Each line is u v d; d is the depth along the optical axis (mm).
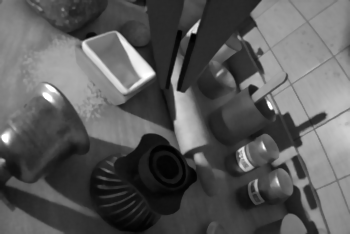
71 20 289
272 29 683
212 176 358
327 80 552
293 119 608
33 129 153
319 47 573
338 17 536
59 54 288
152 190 218
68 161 236
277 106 637
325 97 552
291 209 551
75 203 219
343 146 507
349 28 514
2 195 119
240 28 775
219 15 65
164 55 83
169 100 396
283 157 588
